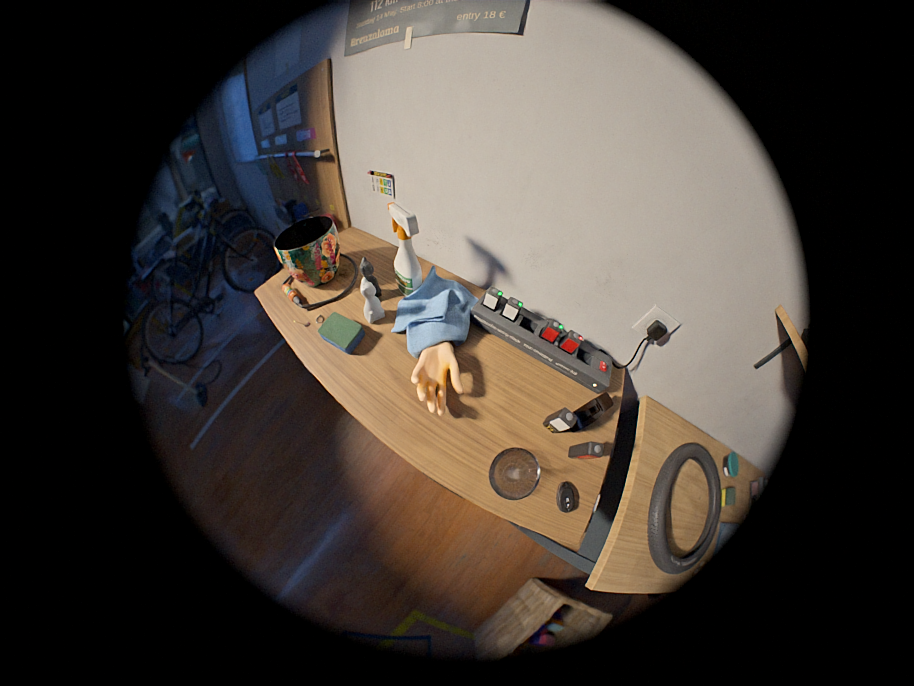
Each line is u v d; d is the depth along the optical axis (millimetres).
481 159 360
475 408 383
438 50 212
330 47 226
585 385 426
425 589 531
